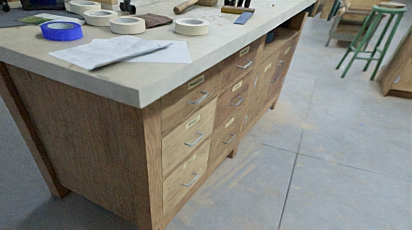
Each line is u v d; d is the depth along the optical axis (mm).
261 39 1279
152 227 1124
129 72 588
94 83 577
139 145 807
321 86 2851
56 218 1412
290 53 1999
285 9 1171
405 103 2584
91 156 1071
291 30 1941
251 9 1057
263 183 1673
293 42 1922
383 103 2577
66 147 1135
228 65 1069
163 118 811
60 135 1095
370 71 3207
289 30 1940
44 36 737
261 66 1482
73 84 617
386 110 2470
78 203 1496
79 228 1369
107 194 1219
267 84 1795
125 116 755
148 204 1013
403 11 2568
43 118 1079
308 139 2073
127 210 1216
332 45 3973
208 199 1553
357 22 4196
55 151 1218
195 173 1258
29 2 938
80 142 1046
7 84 1008
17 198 1508
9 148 1850
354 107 2503
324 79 2998
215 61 761
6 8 892
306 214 1495
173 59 658
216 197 1568
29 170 1688
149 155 834
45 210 1450
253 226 1418
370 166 1842
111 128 880
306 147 1990
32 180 1621
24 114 1112
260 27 960
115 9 1035
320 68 3255
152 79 563
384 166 1846
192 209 1492
